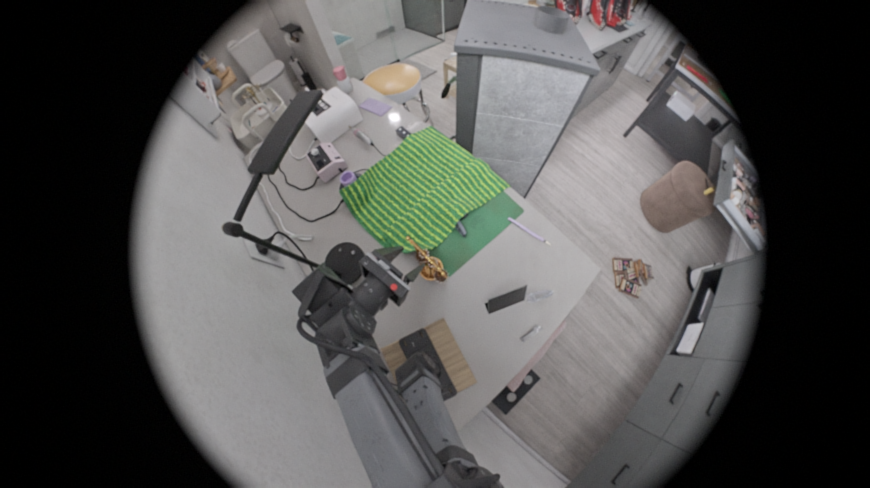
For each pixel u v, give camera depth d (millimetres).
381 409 176
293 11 1056
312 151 641
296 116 293
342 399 188
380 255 373
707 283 984
